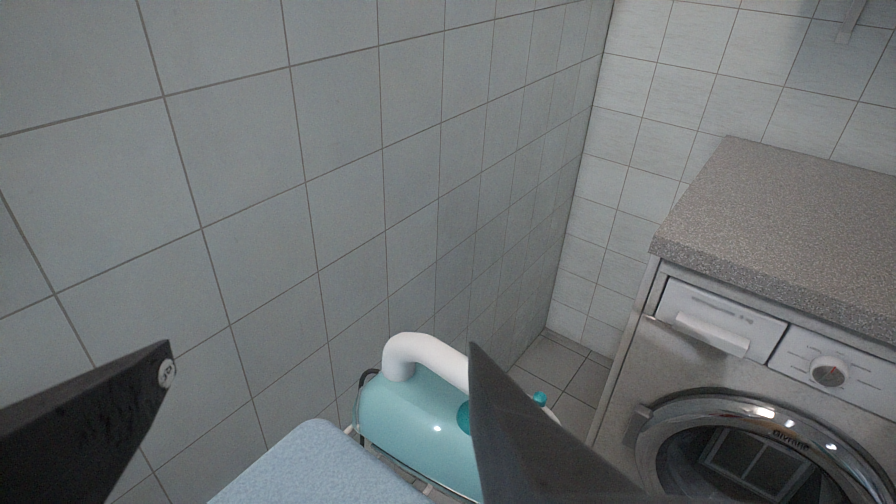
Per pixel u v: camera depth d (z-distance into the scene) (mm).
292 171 621
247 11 495
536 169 1269
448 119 860
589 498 61
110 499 579
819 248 814
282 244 654
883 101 1031
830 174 1066
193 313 579
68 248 442
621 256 1594
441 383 520
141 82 440
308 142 625
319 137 636
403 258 910
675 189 1391
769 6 1079
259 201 597
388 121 734
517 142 1119
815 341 763
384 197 795
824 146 1131
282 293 688
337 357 857
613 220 1554
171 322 559
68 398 92
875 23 985
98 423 99
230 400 683
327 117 635
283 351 735
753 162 1103
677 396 986
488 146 1014
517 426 84
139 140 458
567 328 1876
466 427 469
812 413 827
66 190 423
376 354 961
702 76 1223
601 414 1157
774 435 828
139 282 510
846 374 738
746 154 1141
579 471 72
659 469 1048
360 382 581
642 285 936
